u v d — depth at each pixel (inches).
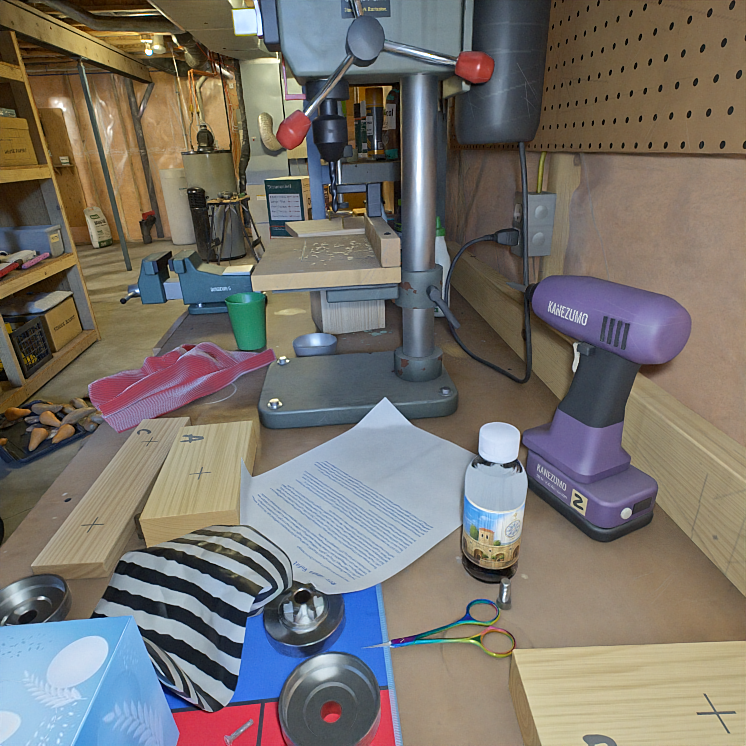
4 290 105.81
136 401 29.18
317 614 14.94
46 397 113.00
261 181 232.69
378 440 25.00
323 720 12.25
